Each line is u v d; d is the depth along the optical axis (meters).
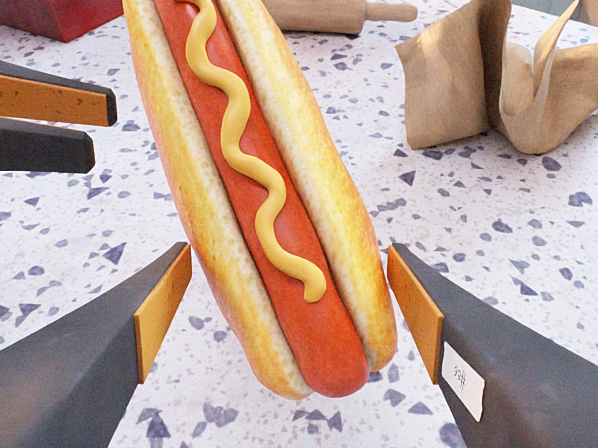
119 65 0.469
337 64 0.456
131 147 0.373
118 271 0.286
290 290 0.141
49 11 0.488
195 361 0.243
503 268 0.278
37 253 0.298
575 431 0.068
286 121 0.153
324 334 0.136
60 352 0.088
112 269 0.287
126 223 0.314
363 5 0.473
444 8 0.538
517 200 0.317
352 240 0.149
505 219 0.305
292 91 0.159
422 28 0.504
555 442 0.066
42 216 0.322
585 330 0.248
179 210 0.162
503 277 0.273
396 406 0.223
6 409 0.071
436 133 0.345
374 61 0.457
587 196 0.317
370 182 0.335
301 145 0.152
